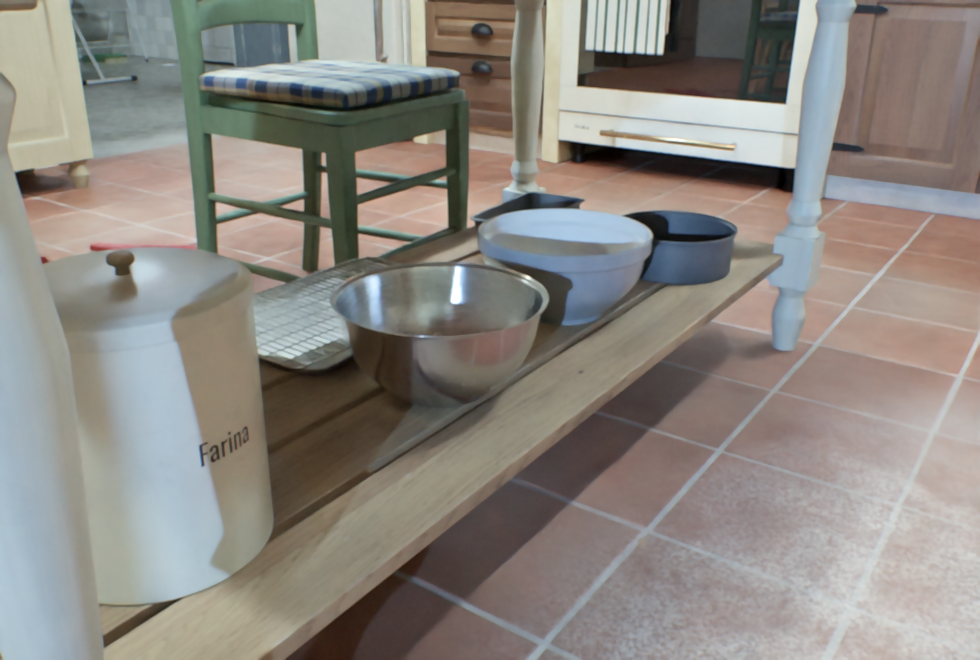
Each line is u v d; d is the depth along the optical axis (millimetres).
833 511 1209
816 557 1114
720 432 1410
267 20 1830
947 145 2590
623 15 2940
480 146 3581
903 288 2062
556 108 3274
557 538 1142
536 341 1245
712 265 1475
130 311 651
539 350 1216
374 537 813
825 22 1490
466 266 1166
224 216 1838
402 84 1620
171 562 717
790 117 2800
